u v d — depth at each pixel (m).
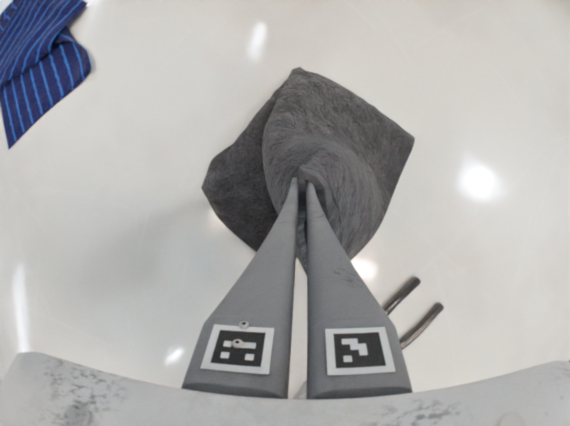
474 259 0.305
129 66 0.312
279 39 0.307
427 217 0.306
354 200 0.219
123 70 0.313
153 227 0.314
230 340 0.072
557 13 0.290
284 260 0.107
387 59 0.304
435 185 0.305
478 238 0.304
